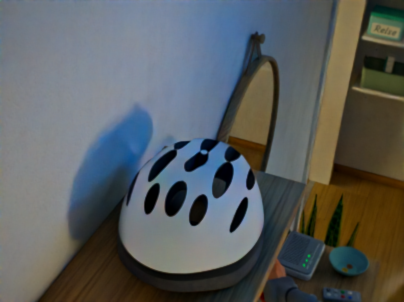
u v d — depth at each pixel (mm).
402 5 3495
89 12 730
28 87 653
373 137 3956
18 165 672
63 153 756
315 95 2614
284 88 1948
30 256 744
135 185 815
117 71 837
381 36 3449
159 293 804
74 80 737
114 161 900
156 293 804
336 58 3607
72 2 691
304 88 2305
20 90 641
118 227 843
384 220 3794
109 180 900
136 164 980
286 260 2261
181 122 1128
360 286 2229
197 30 1086
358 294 2176
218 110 1329
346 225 3740
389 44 3424
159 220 755
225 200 782
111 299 792
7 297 718
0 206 659
